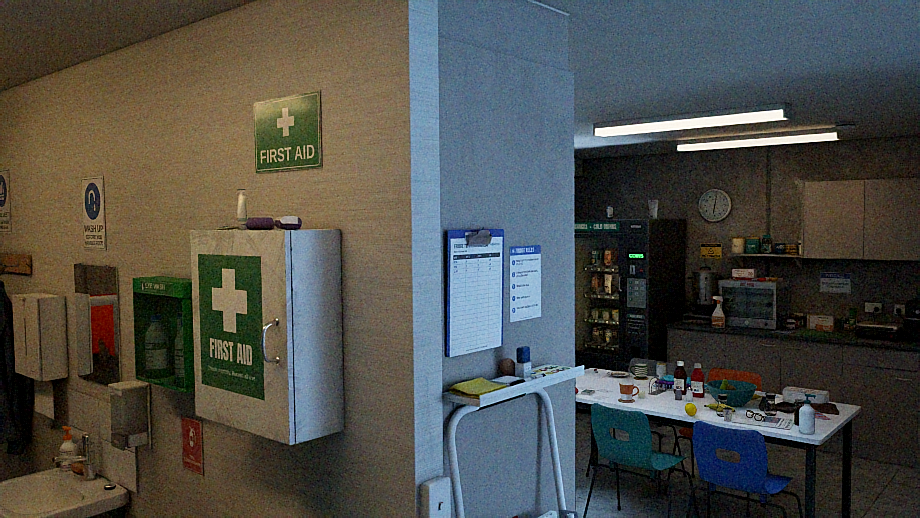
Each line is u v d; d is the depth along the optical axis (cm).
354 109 180.9
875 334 557.4
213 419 198.7
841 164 603.0
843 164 602.0
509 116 199.8
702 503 470.6
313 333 180.6
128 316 267.1
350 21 180.3
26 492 285.6
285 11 197.2
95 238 281.4
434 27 173.7
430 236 174.7
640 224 636.7
